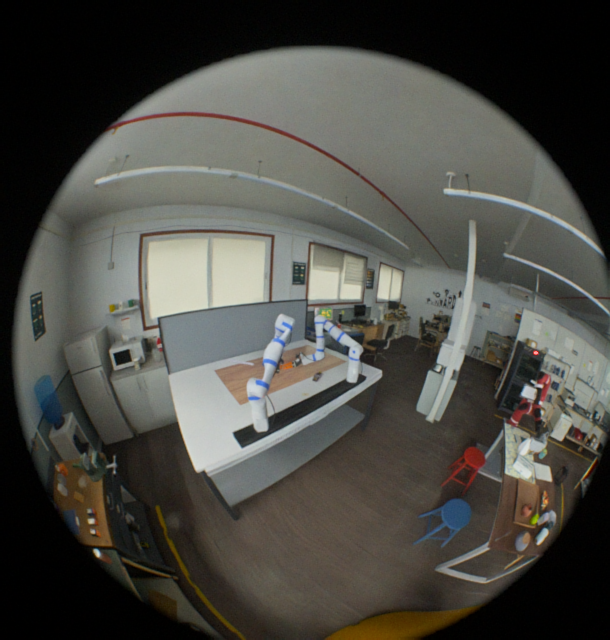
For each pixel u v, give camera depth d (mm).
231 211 2105
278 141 767
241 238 2412
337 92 262
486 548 290
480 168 500
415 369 4158
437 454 1836
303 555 866
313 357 1693
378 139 663
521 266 1863
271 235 2693
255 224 2448
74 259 654
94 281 1056
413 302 6669
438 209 1523
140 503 748
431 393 2482
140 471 1153
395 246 4205
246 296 2840
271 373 992
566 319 1979
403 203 1678
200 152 683
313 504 1351
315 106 398
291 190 1346
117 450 1213
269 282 3002
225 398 1355
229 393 1423
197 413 1141
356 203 1983
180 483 1253
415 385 3460
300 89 242
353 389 1629
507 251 1598
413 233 2774
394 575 609
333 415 2257
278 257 2955
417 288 6402
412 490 1427
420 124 376
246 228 2376
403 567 664
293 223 2883
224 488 1186
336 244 3742
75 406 780
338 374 1872
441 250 3354
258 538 964
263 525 1093
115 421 1280
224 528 976
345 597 475
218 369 1765
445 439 2058
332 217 2699
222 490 1163
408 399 3008
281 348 1056
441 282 5639
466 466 1554
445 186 993
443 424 2351
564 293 1280
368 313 5493
